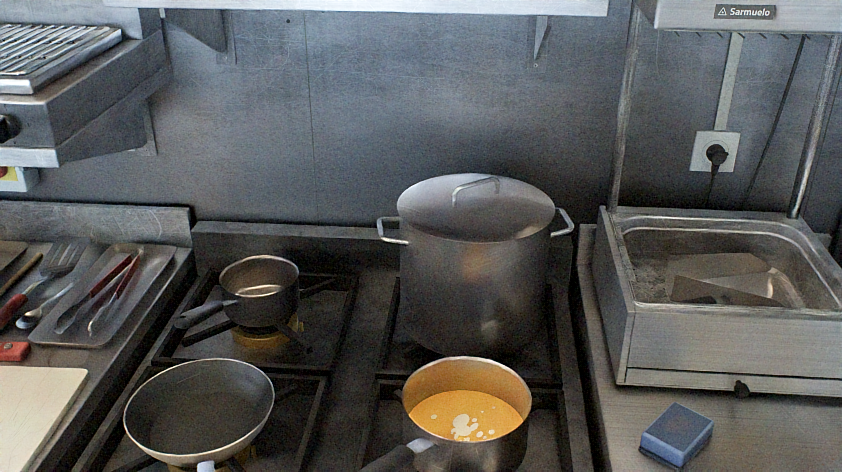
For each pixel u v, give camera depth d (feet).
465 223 4.143
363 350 4.740
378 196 5.357
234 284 4.927
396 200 5.359
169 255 5.423
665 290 4.648
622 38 4.711
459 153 5.153
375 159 5.228
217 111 5.168
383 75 4.948
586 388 4.633
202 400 4.066
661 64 4.762
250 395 4.060
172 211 5.407
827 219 5.143
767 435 3.856
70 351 4.461
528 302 4.327
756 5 3.501
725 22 3.549
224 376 4.132
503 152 5.122
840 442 3.813
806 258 4.524
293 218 5.497
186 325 4.031
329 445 4.022
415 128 5.098
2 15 4.616
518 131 5.044
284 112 5.127
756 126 4.889
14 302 4.777
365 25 4.807
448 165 5.201
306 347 4.498
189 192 5.472
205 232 5.341
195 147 5.305
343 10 3.785
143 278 5.152
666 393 4.138
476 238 4.030
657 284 4.708
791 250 4.704
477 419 3.819
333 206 5.424
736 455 3.735
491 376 3.921
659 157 5.041
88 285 5.073
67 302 4.863
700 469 3.655
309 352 4.509
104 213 5.463
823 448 3.777
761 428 3.901
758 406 4.047
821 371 3.988
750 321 3.885
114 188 5.507
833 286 4.189
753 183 4.997
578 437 4.076
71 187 5.535
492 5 3.711
